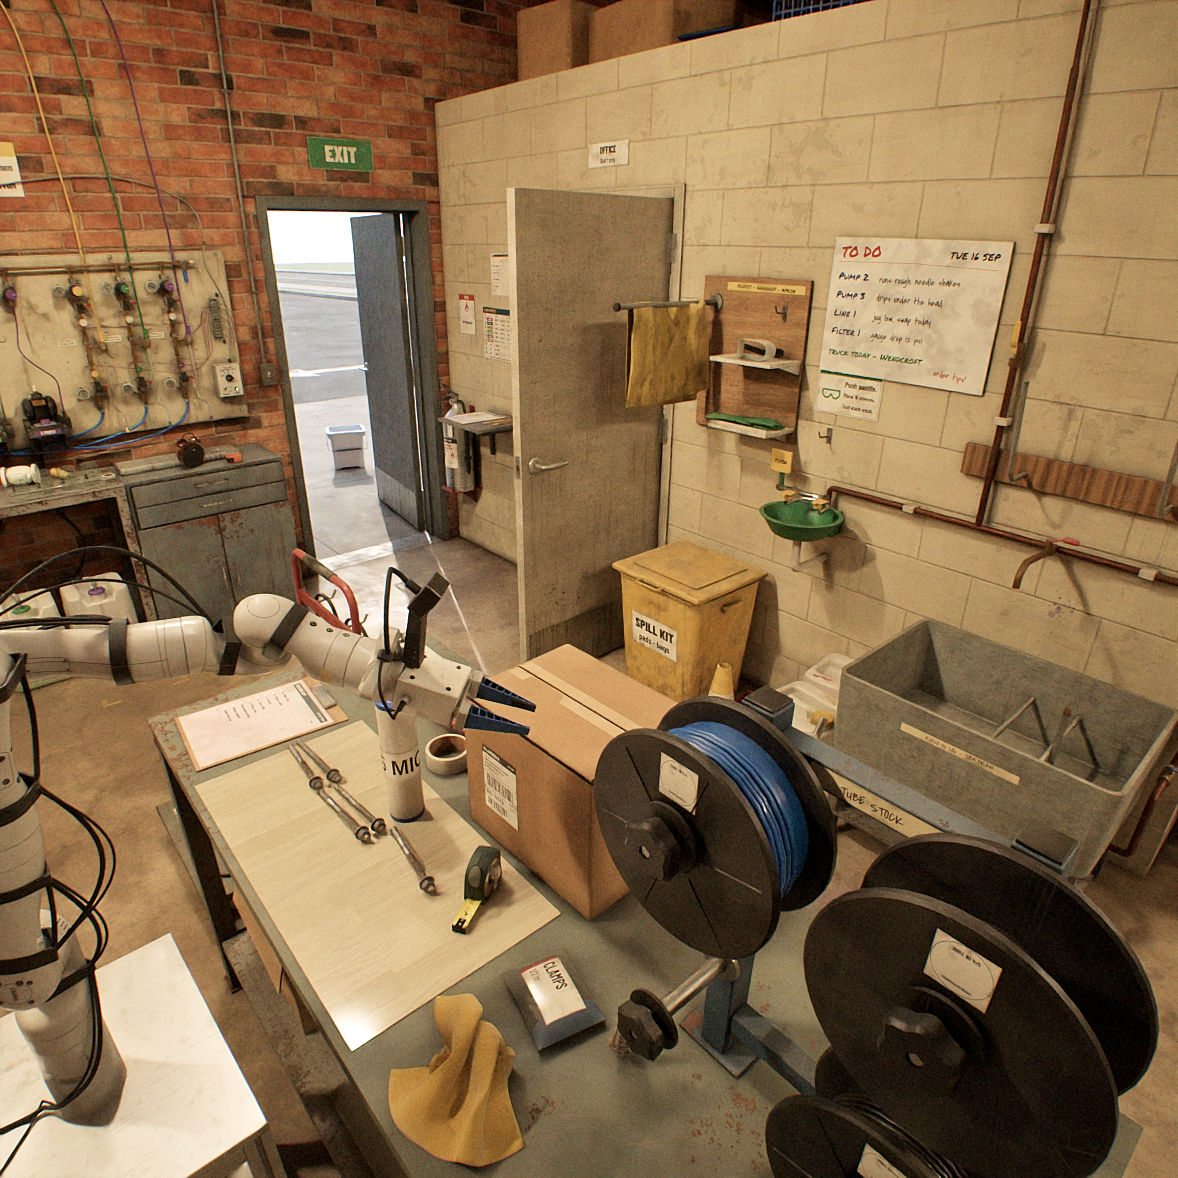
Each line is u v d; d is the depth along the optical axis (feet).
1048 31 6.316
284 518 12.412
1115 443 6.854
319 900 3.900
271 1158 3.463
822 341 8.870
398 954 3.606
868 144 7.805
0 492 10.342
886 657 8.134
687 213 9.820
